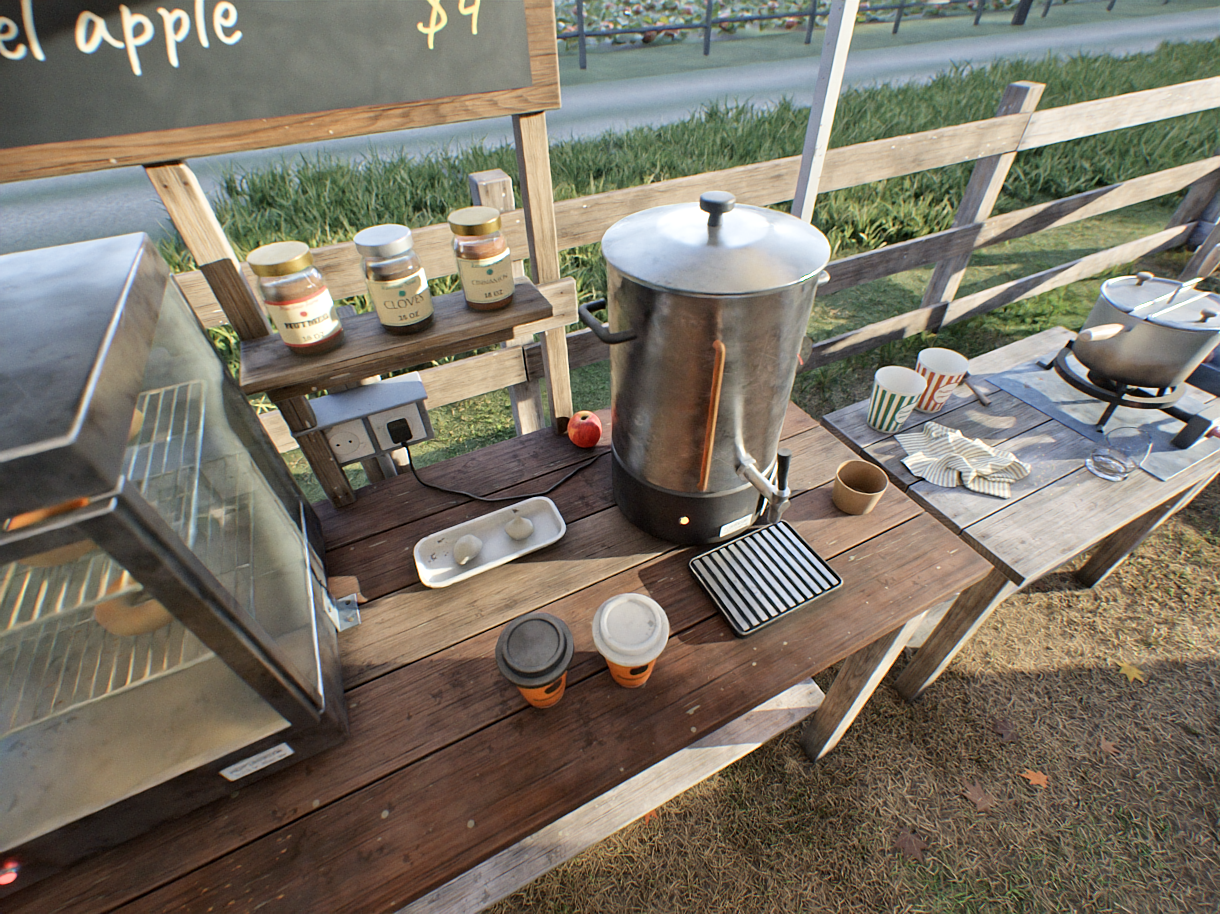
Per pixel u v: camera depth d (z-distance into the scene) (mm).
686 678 763
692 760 1307
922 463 1302
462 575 873
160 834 644
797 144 5291
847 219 4060
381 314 747
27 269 552
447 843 629
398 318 746
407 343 757
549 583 885
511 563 916
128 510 397
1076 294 3321
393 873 610
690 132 5700
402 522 988
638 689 754
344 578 903
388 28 627
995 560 1122
